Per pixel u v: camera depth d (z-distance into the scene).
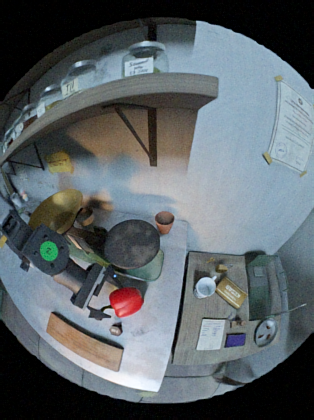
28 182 0.567
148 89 0.077
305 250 0.314
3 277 0.182
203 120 0.258
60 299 0.243
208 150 0.311
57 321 0.174
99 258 0.314
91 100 0.085
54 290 0.259
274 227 0.437
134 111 0.269
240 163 0.310
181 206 0.469
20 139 0.112
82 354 0.119
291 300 0.280
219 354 0.237
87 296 0.164
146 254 0.252
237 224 0.473
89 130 0.316
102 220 0.503
